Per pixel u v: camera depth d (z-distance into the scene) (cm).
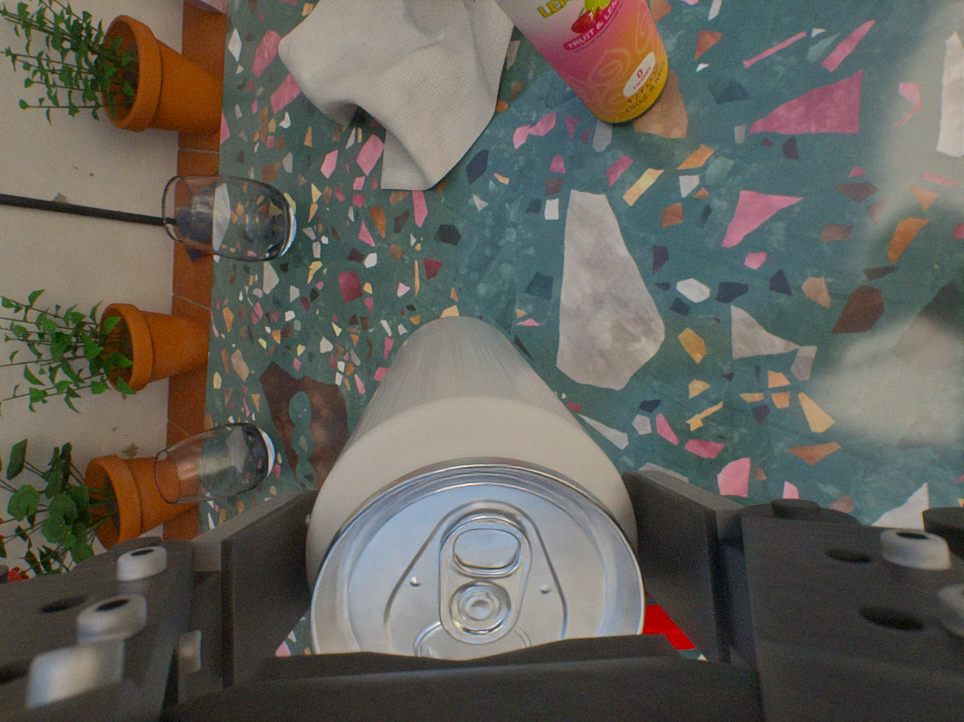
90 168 76.6
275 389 55.5
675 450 30.8
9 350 74.6
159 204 86.2
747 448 28.5
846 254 25.0
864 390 25.1
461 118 37.2
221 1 72.6
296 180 49.9
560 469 7.6
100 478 87.2
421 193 40.7
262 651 7.0
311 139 48.0
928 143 22.9
